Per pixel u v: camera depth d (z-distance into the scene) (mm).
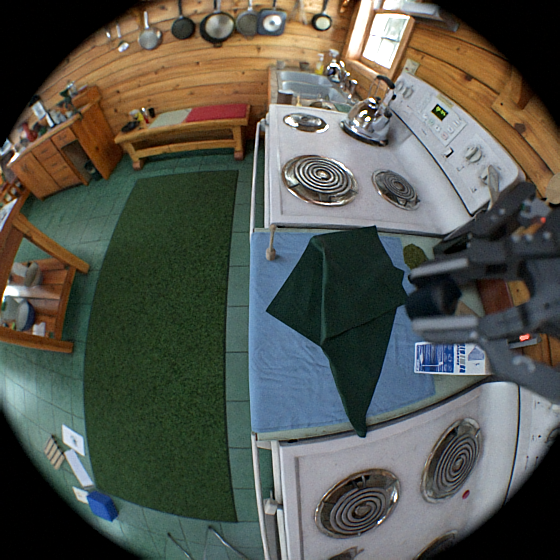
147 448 827
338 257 423
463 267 85
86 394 868
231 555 533
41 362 841
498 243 70
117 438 804
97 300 1139
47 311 843
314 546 175
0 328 349
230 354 1142
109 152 1530
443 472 233
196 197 1578
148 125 1359
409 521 192
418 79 432
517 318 52
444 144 422
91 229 1364
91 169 1433
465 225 352
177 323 1168
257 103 1595
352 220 457
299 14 737
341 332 358
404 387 328
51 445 559
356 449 273
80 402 834
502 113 229
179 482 768
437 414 296
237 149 1746
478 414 297
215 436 935
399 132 628
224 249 1406
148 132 1338
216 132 1772
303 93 1062
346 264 419
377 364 340
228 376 1090
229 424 980
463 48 218
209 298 1255
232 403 1031
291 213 452
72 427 730
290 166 533
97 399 877
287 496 226
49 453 510
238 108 1506
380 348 355
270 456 925
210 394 1031
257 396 302
